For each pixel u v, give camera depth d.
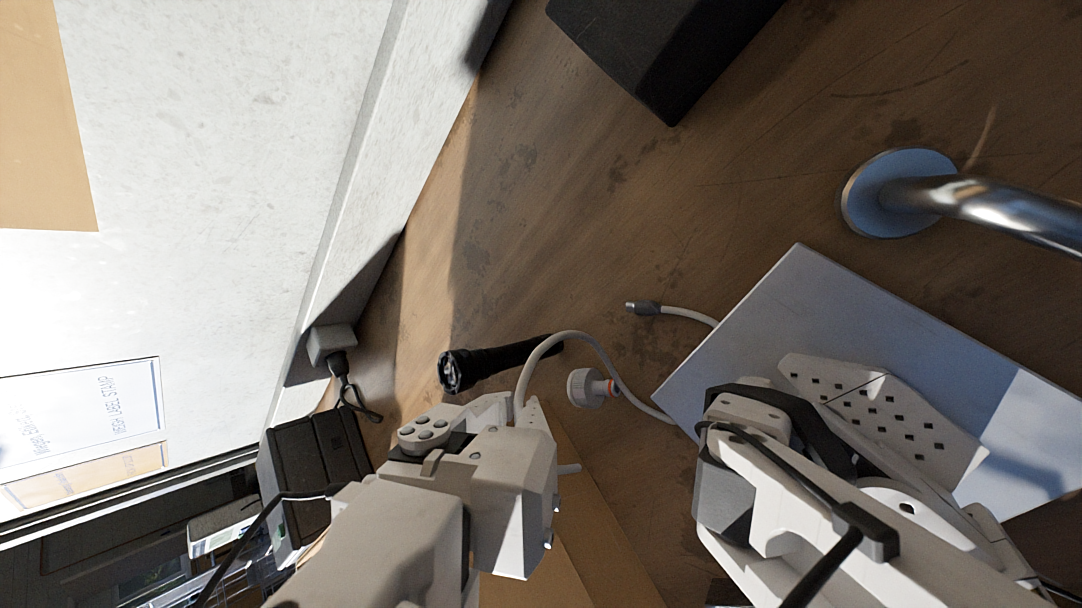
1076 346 0.166
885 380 0.189
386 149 0.440
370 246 0.563
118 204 0.366
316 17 0.329
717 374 0.259
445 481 0.122
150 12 0.275
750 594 0.122
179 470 0.886
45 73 0.174
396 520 0.088
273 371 0.760
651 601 0.308
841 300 0.210
